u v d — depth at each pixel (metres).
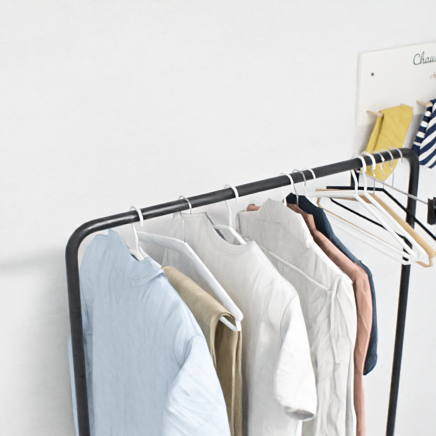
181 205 1.880
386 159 2.148
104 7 2.011
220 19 2.179
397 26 2.483
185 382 1.738
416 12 2.503
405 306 2.363
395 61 2.500
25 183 2.052
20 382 2.221
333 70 2.415
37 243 2.119
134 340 1.904
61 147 2.070
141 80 2.121
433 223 2.117
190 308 1.928
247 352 1.973
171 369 1.793
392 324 2.889
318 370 2.046
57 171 2.085
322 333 2.015
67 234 2.154
